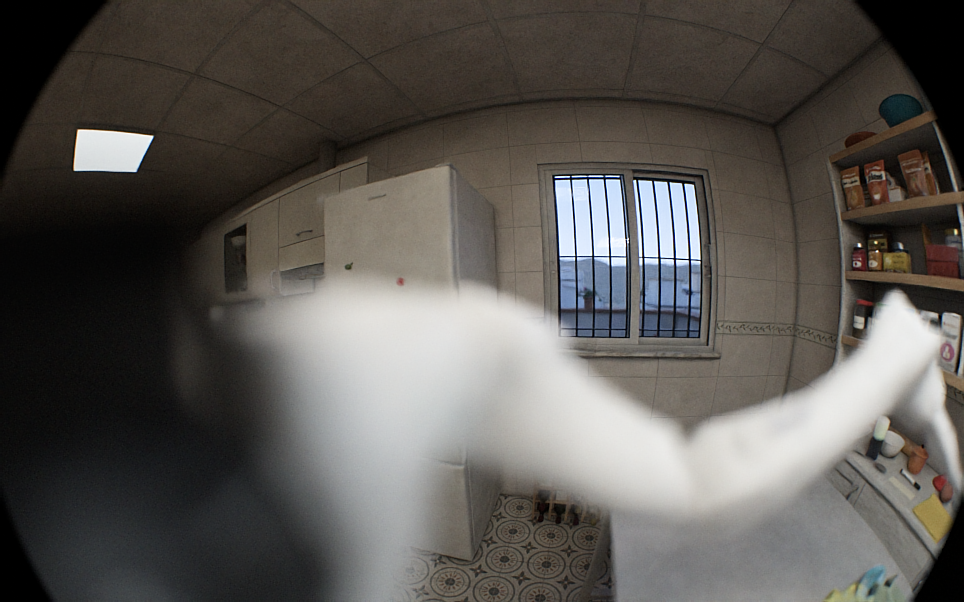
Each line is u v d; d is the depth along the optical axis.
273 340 0.062
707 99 0.940
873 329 0.112
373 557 0.069
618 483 0.177
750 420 0.195
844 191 0.417
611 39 0.720
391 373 0.086
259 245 1.698
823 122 0.450
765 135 0.927
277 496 0.063
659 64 0.801
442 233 0.962
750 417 0.199
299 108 1.100
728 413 1.337
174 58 0.300
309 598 0.051
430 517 1.229
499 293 1.618
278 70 0.735
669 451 0.185
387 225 1.015
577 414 0.182
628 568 0.460
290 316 0.071
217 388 0.077
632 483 0.176
